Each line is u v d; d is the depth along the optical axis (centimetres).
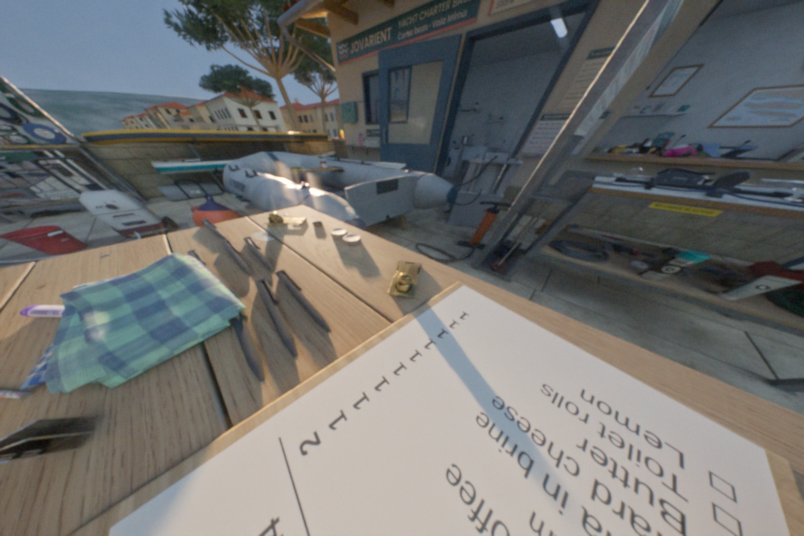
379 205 128.9
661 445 10.8
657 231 177.9
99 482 9.6
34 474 9.8
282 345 16.0
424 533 8.3
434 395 12.7
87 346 13.5
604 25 134.1
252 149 335.1
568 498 9.1
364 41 239.7
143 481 9.6
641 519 8.6
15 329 17.0
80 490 9.4
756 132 233.8
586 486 9.4
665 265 76.4
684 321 103.1
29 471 9.9
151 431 11.3
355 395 12.7
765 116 224.6
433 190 142.5
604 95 64.2
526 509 8.8
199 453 10.3
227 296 17.8
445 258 154.0
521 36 253.9
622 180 79.4
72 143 216.1
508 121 376.7
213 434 11.2
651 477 9.7
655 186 68.1
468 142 445.8
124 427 11.4
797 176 123.8
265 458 10.1
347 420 11.5
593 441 10.9
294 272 24.6
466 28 177.5
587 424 11.5
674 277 83.7
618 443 10.8
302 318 18.4
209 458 10.1
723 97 233.5
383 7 207.3
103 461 10.2
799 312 65.8
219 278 23.3
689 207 62.2
